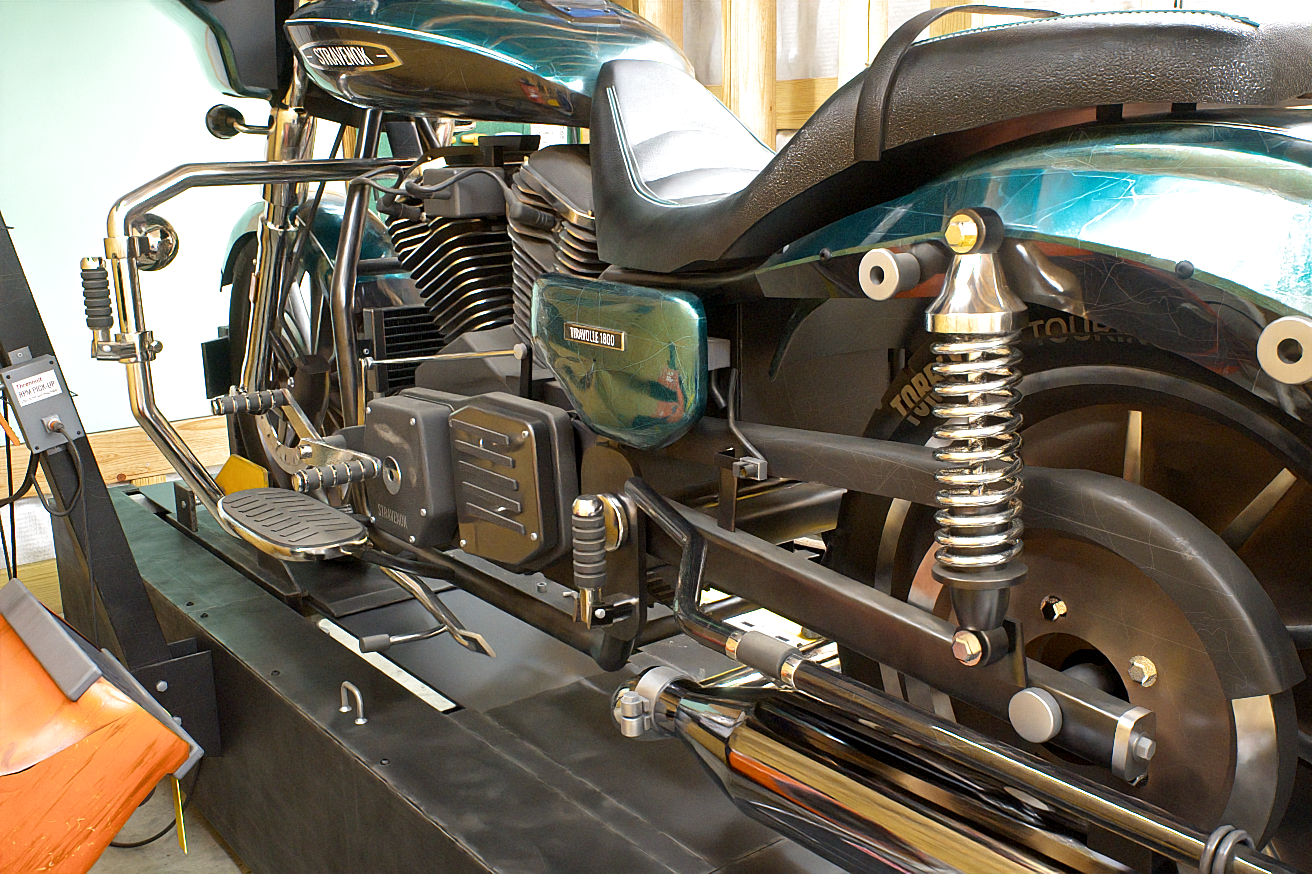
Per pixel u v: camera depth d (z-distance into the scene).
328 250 2.007
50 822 1.068
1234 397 0.854
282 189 1.925
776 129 3.821
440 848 1.428
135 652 1.936
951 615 1.017
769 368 1.183
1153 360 0.893
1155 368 0.897
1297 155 0.746
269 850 1.929
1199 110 0.866
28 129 3.152
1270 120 0.795
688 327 1.114
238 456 2.434
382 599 2.125
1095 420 0.992
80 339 3.314
